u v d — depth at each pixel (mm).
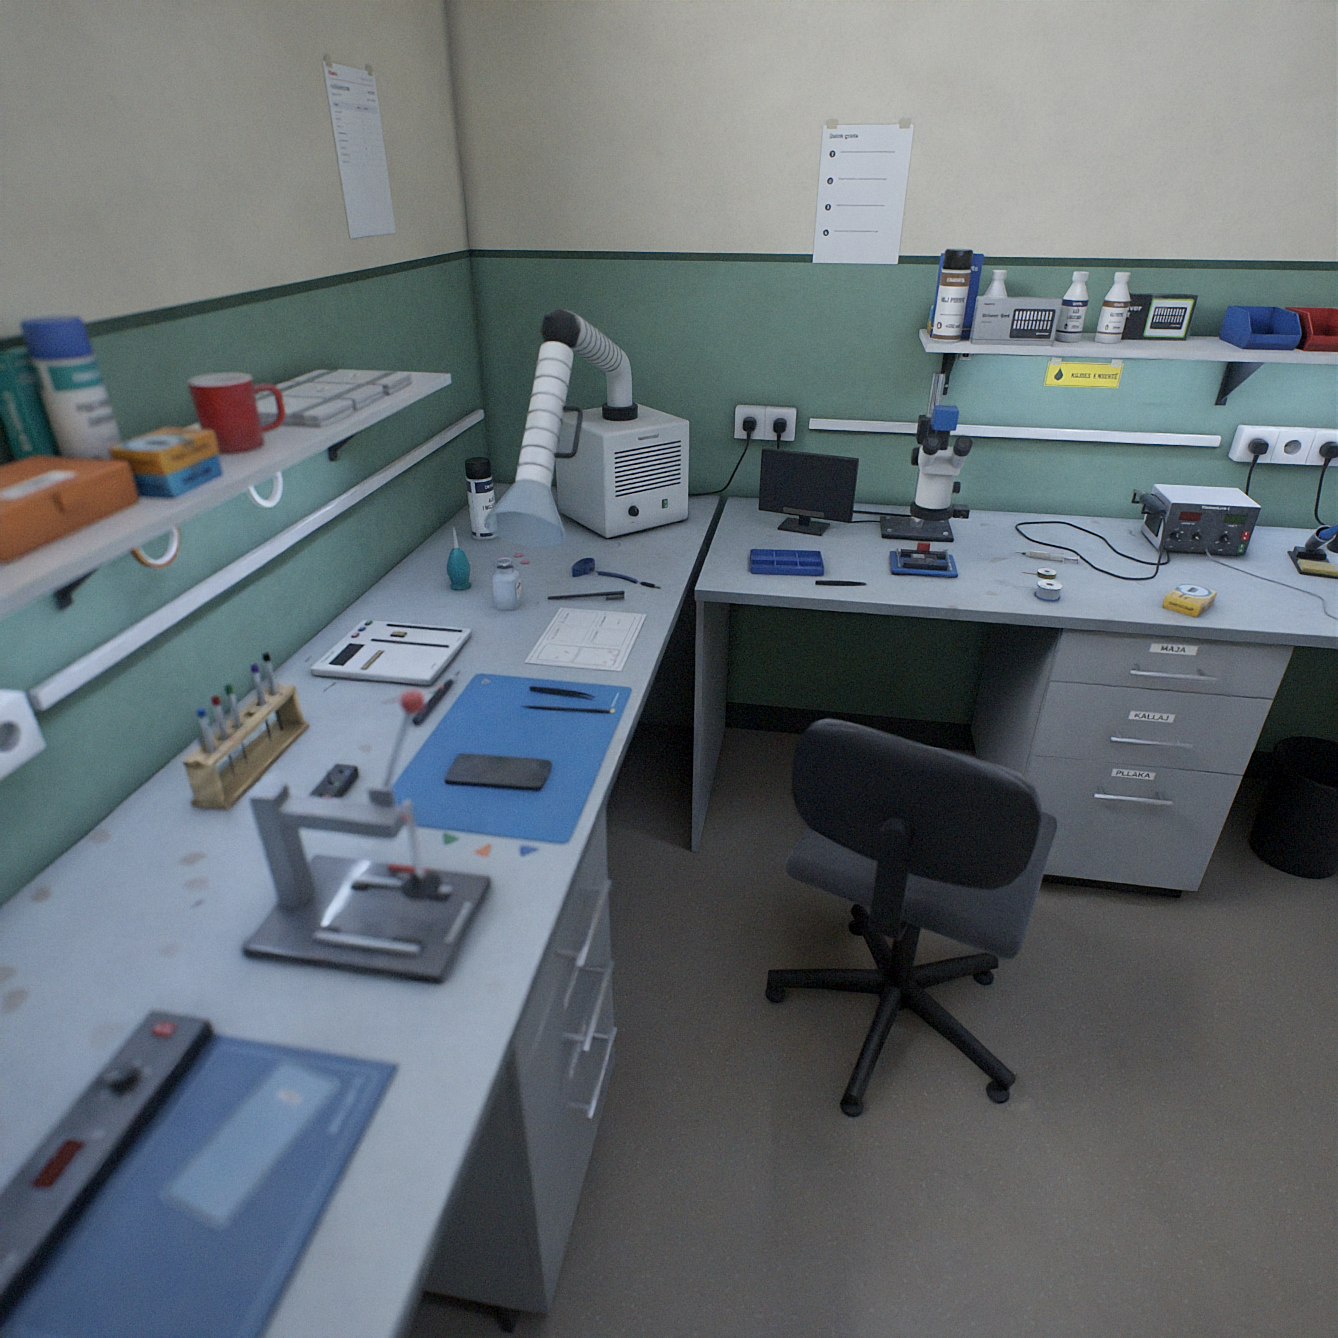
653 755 2818
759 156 2147
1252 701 1905
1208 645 1863
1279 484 2297
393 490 2067
